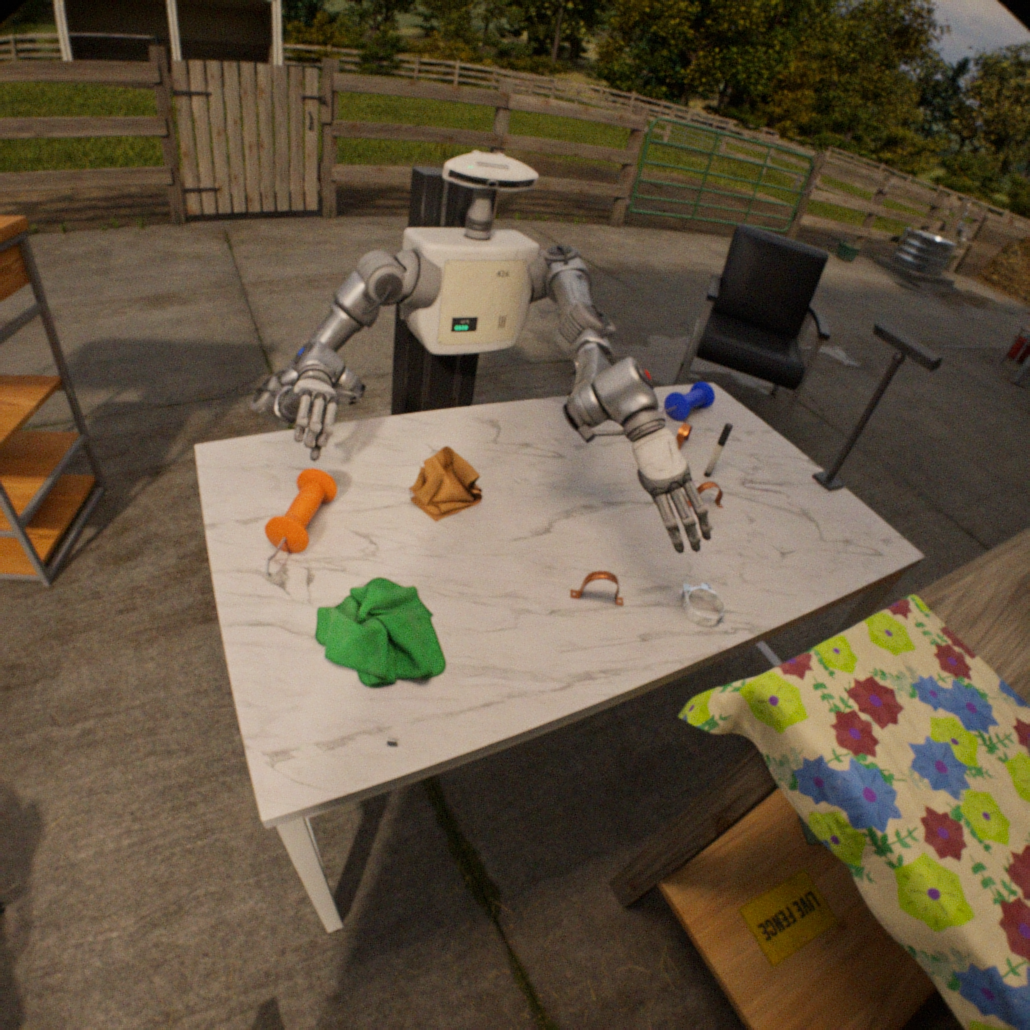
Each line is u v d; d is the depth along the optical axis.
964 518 2.817
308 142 4.439
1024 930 0.498
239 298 3.379
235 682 0.710
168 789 1.261
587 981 1.108
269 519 0.854
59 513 1.760
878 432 3.408
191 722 1.399
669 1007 1.083
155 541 1.830
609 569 0.978
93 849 1.122
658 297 4.581
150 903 1.071
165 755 1.320
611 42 35.299
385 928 1.132
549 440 1.247
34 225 3.956
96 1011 0.909
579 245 5.450
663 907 1.246
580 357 1.065
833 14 37.252
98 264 3.587
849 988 0.957
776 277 3.026
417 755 0.682
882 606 2.167
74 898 1.042
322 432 0.906
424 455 1.136
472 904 1.200
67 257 3.637
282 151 4.395
